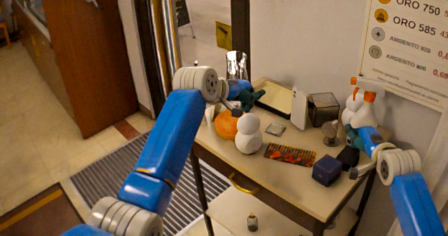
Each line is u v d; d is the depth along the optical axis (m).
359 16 0.937
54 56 1.692
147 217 0.387
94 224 0.357
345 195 0.773
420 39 0.825
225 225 1.166
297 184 0.805
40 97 2.424
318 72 1.123
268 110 1.074
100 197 1.599
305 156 0.890
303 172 0.842
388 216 1.175
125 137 2.078
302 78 1.182
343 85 1.076
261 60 1.281
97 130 2.084
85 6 1.730
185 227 1.499
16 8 2.757
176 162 0.504
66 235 0.286
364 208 1.244
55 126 2.106
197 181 1.126
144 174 0.463
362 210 1.185
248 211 1.232
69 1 1.628
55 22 1.597
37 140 1.943
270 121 1.030
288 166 0.861
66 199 1.539
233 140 0.947
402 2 0.817
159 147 0.495
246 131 0.840
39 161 1.767
